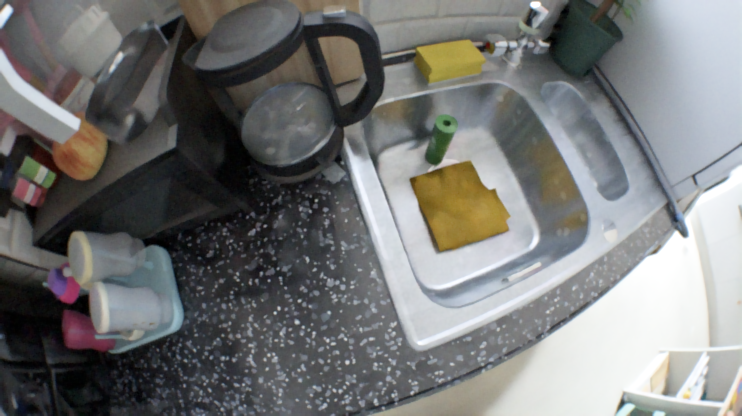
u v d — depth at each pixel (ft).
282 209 1.302
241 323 1.123
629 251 1.231
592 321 3.788
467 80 1.572
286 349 1.095
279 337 1.111
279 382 1.042
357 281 1.200
